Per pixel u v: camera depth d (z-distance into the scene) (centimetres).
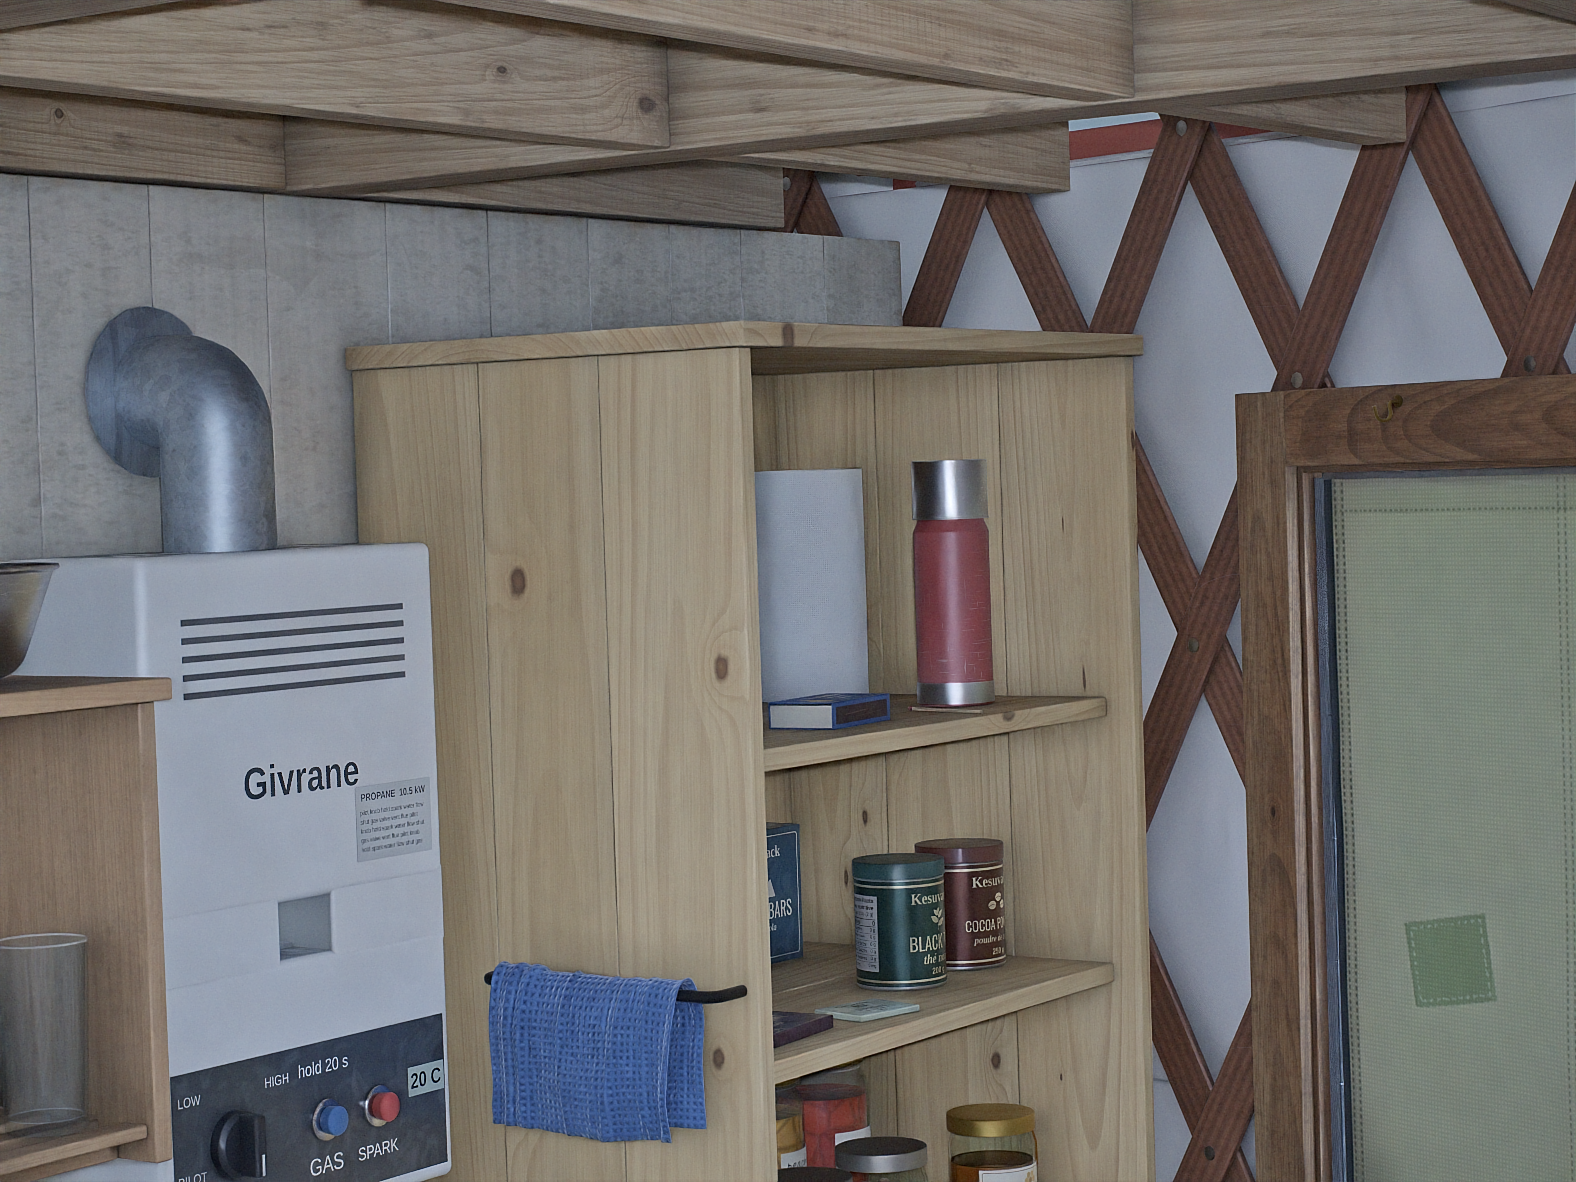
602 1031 258.8
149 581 238.8
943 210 351.5
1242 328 324.1
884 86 235.5
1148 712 331.8
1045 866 315.2
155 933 226.9
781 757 265.2
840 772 328.7
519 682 270.0
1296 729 312.7
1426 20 210.9
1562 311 284.2
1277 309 316.0
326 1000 254.2
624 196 308.5
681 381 258.6
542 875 269.6
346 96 217.0
